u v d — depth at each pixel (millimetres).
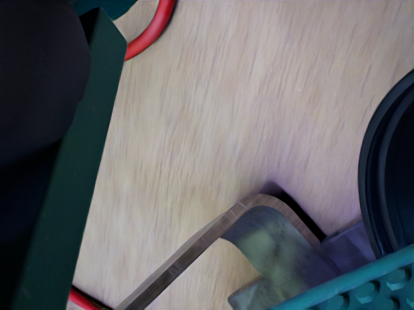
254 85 227
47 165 62
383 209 195
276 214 237
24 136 59
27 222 57
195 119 246
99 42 74
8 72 63
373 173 190
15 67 64
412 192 194
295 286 248
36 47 66
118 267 307
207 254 274
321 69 212
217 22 224
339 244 232
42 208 58
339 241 232
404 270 135
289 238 239
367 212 194
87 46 72
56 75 65
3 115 59
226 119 239
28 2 70
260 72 224
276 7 211
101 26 76
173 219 275
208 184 257
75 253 59
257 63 223
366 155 186
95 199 294
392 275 136
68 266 57
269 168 239
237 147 242
